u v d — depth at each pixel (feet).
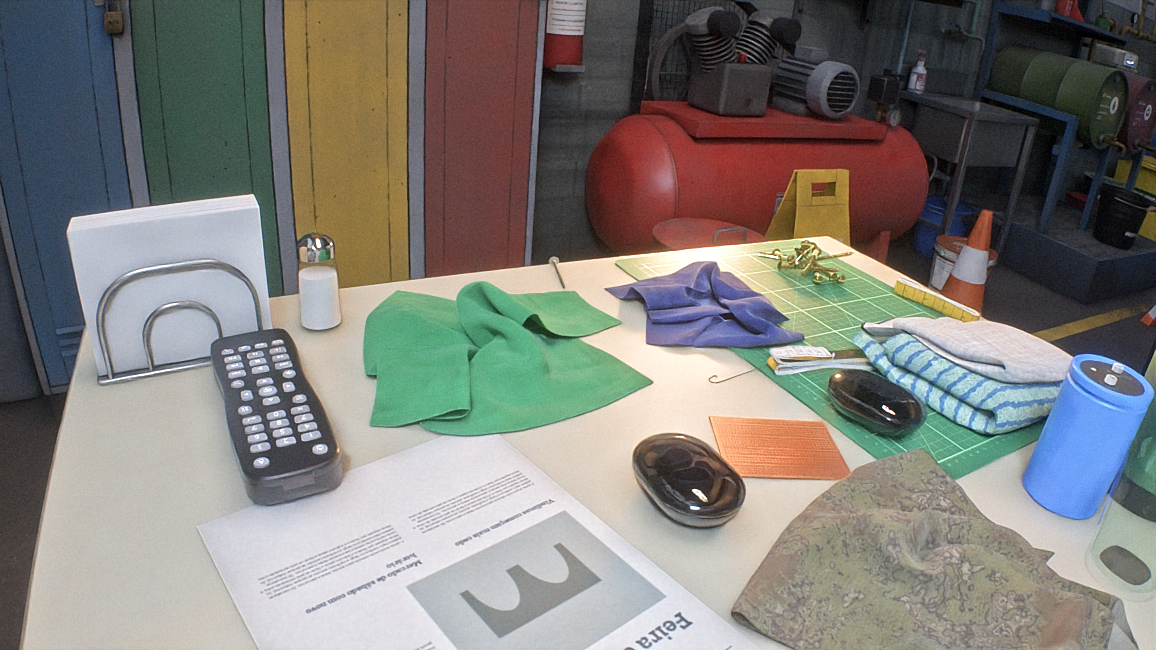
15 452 4.979
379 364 1.885
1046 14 9.347
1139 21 11.924
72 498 1.356
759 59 7.395
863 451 1.752
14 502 4.504
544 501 1.501
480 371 1.843
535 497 1.510
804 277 2.752
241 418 1.521
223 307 1.843
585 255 9.036
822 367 2.072
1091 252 9.712
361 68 5.205
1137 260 10.073
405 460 1.583
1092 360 1.545
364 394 1.812
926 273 10.109
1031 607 1.193
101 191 4.733
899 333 2.099
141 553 1.255
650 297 2.338
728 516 1.418
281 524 1.367
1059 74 9.634
